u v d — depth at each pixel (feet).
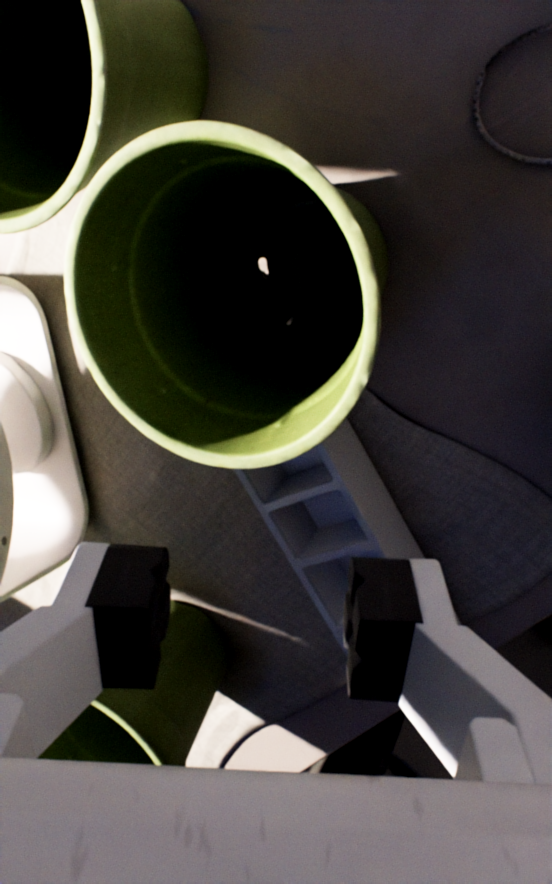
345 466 1.084
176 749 1.249
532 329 0.966
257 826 0.202
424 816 0.209
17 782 0.213
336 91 0.939
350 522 1.214
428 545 1.191
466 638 0.314
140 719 1.207
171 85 0.881
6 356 1.381
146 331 0.891
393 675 0.342
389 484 1.171
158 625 0.372
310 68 0.940
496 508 1.104
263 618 1.444
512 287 0.953
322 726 1.518
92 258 0.799
